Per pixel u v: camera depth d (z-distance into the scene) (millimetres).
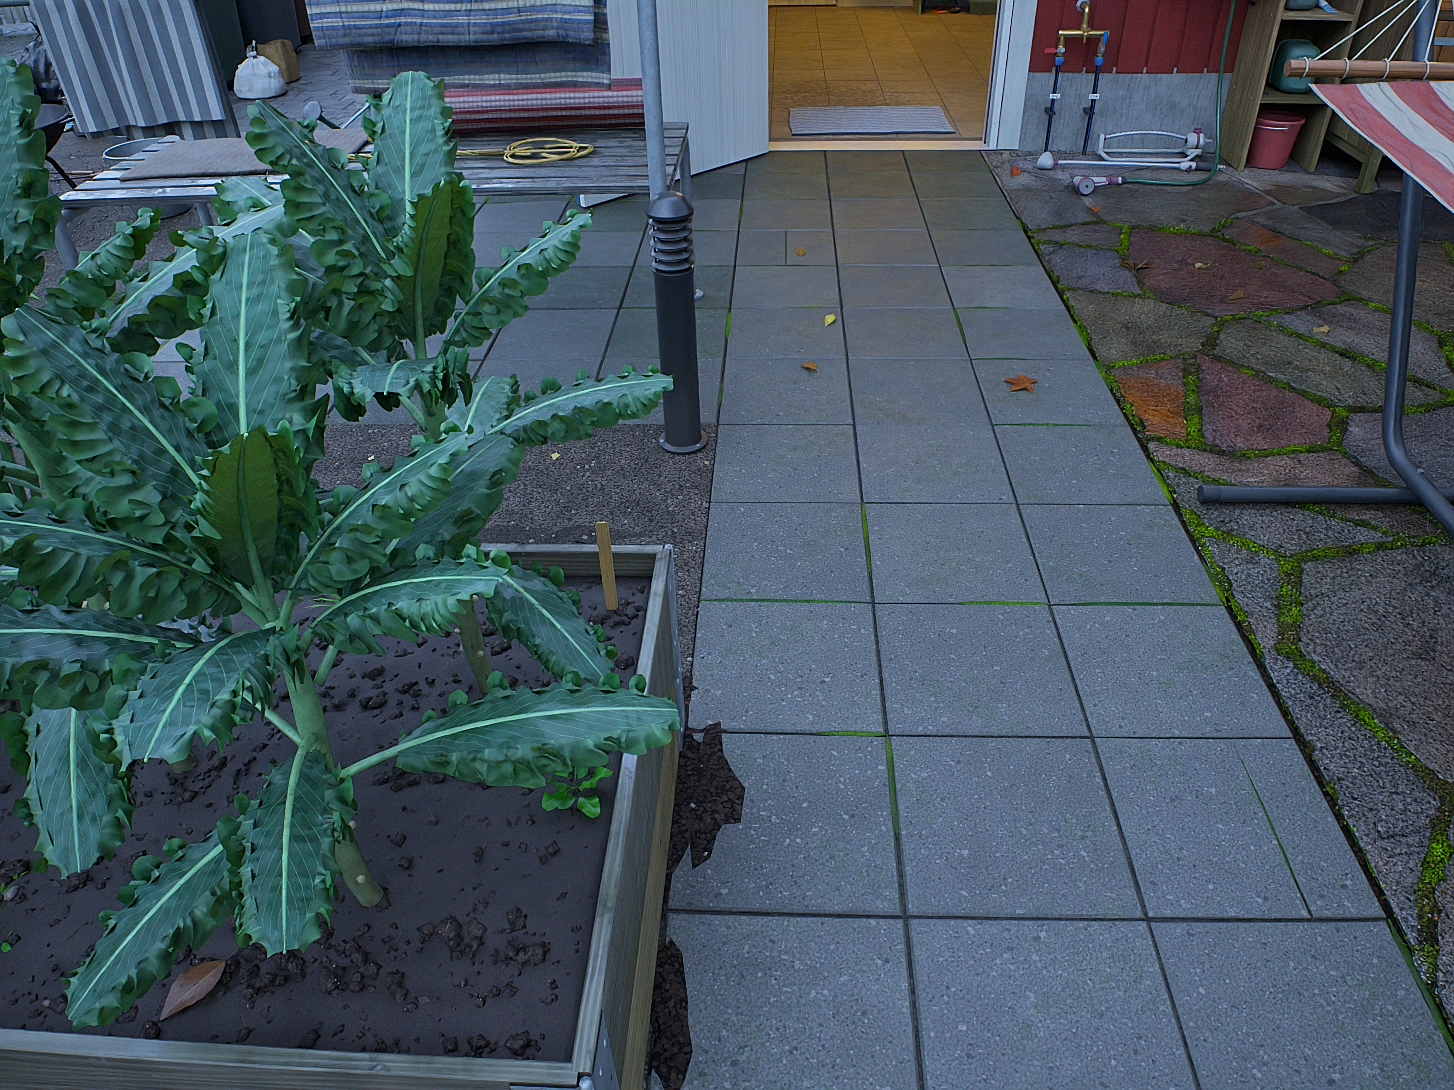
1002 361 2817
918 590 2020
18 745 906
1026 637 1901
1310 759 1653
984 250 3500
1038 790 1611
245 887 734
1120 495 2274
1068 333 2953
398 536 782
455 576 742
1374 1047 1256
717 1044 1291
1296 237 3574
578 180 2444
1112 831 1543
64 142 5108
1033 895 1457
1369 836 1518
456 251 982
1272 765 1636
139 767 1240
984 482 2327
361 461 2469
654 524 2225
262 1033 960
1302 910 1420
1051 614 1961
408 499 763
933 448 2451
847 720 1742
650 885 1317
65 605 820
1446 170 1592
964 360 2827
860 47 6400
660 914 1430
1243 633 1906
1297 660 1830
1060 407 2603
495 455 1077
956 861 1508
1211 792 1596
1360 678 1791
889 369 2791
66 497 837
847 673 1835
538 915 1063
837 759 1672
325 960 1024
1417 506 2207
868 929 1420
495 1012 972
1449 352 2823
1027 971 1360
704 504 2279
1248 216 3756
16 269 864
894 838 1545
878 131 4722
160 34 2164
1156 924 1413
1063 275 3310
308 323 836
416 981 1007
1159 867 1487
